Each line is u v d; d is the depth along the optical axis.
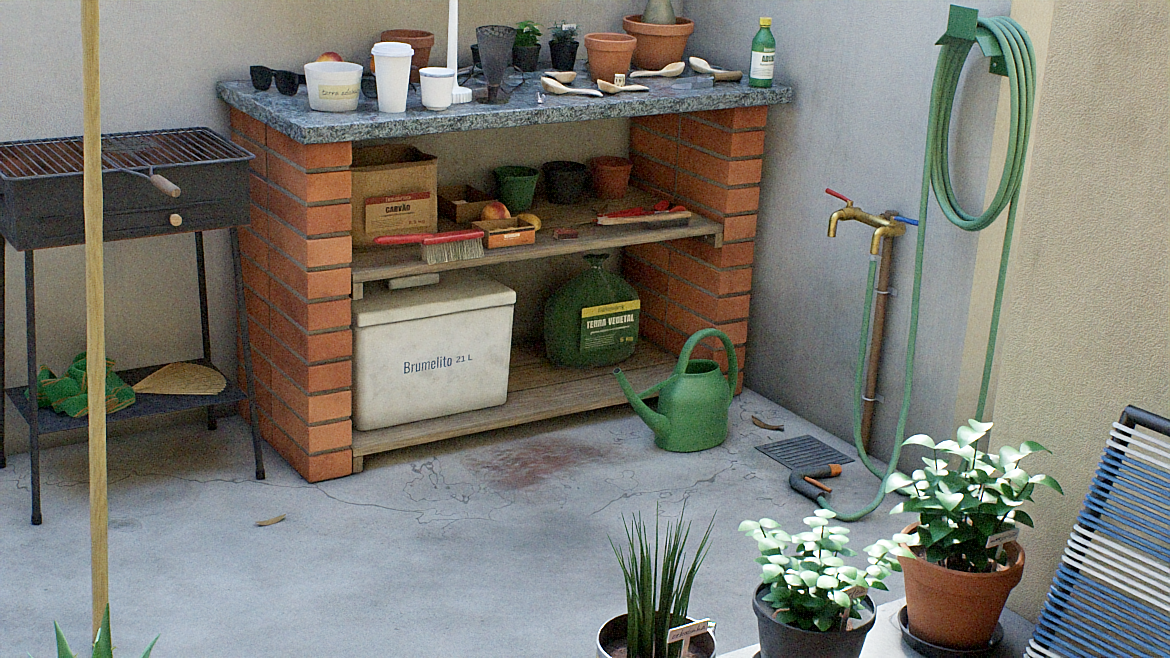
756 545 3.438
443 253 3.616
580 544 3.403
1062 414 1.892
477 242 3.684
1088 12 1.776
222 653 2.921
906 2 3.604
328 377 3.553
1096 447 1.854
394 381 3.740
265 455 3.757
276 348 3.672
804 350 4.094
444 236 3.609
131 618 3.023
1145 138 1.734
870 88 3.745
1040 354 1.908
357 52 3.846
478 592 3.183
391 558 3.301
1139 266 1.765
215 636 2.976
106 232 3.261
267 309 3.684
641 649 1.657
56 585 3.128
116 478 3.599
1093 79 1.783
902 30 3.628
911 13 3.596
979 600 1.834
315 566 3.253
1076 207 1.829
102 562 2.818
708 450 3.912
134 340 3.766
